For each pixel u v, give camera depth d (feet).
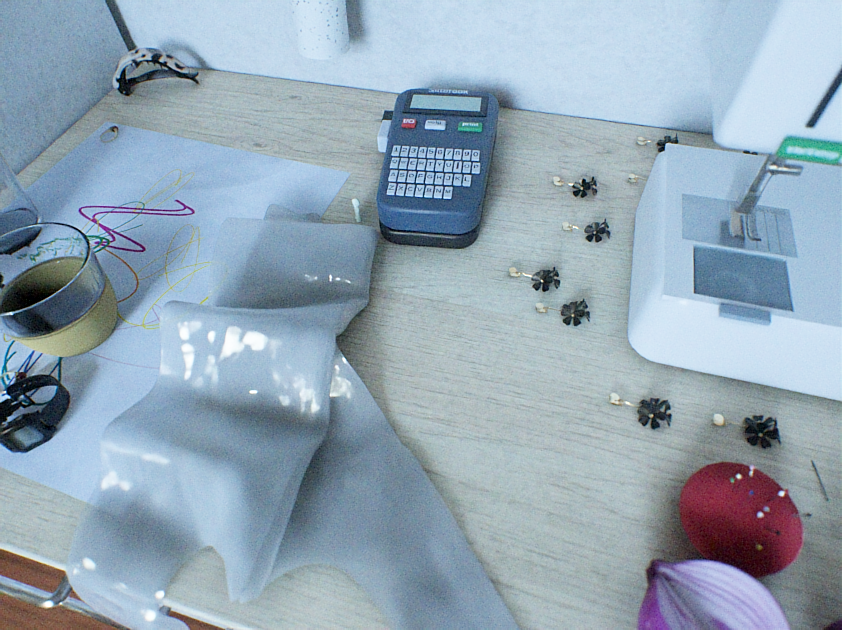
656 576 0.941
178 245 1.647
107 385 1.356
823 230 1.252
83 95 2.098
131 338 1.442
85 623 3.264
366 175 1.822
